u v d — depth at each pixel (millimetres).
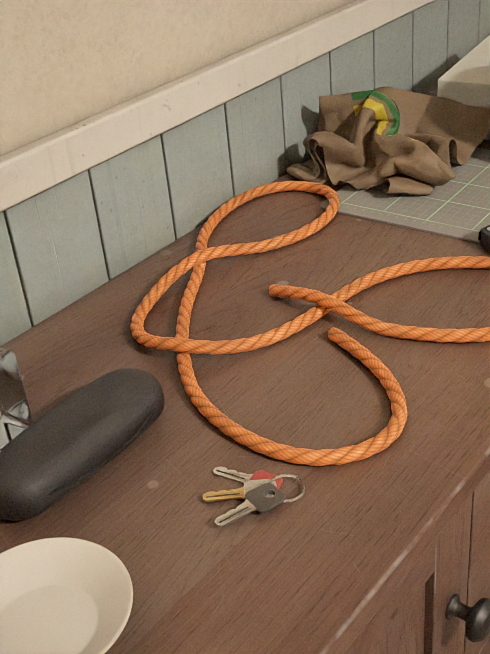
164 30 889
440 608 687
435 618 684
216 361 764
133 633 533
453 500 609
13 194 777
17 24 756
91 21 816
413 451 647
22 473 604
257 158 1051
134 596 557
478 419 670
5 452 626
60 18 788
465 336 748
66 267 864
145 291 875
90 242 880
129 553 588
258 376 740
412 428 668
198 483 638
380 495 612
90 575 555
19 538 608
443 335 751
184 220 980
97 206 876
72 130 814
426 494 609
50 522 618
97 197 871
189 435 684
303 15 1055
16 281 821
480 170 1038
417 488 615
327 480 629
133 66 870
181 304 829
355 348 744
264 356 764
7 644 525
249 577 562
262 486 620
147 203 928
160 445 677
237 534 593
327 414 691
